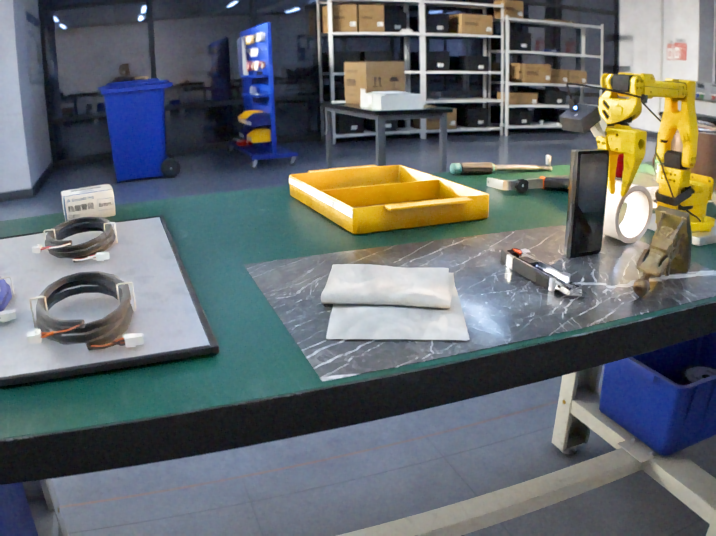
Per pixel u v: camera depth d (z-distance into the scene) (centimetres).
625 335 63.5
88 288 73.7
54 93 841.2
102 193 117.2
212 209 120.3
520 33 852.3
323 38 1014.8
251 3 771.2
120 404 51.7
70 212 115.6
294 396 52.9
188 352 58.7
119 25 860.0
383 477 165.0
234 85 997.9
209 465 172.6
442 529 117.7
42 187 628.9
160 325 65.1
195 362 59.0
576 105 79.1
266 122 640.4
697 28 749.0
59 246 85.3
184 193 544.4
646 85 77.6
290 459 174.6
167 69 902.1
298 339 62.9
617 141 80.1
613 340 63.1
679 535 130.8
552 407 192.9
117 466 50.0
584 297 70.4
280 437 53.9
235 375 56.3
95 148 939.9
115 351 59.4
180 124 986.3
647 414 134.7
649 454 132.5
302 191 120.2
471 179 141.2
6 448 46.4
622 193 83.4
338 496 158.2
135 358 57.4
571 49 1084.1
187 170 665.9
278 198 127.2
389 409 56.5
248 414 52.1
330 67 780.6
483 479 161.2
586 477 128.1
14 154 561.0
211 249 94.4
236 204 123.5
